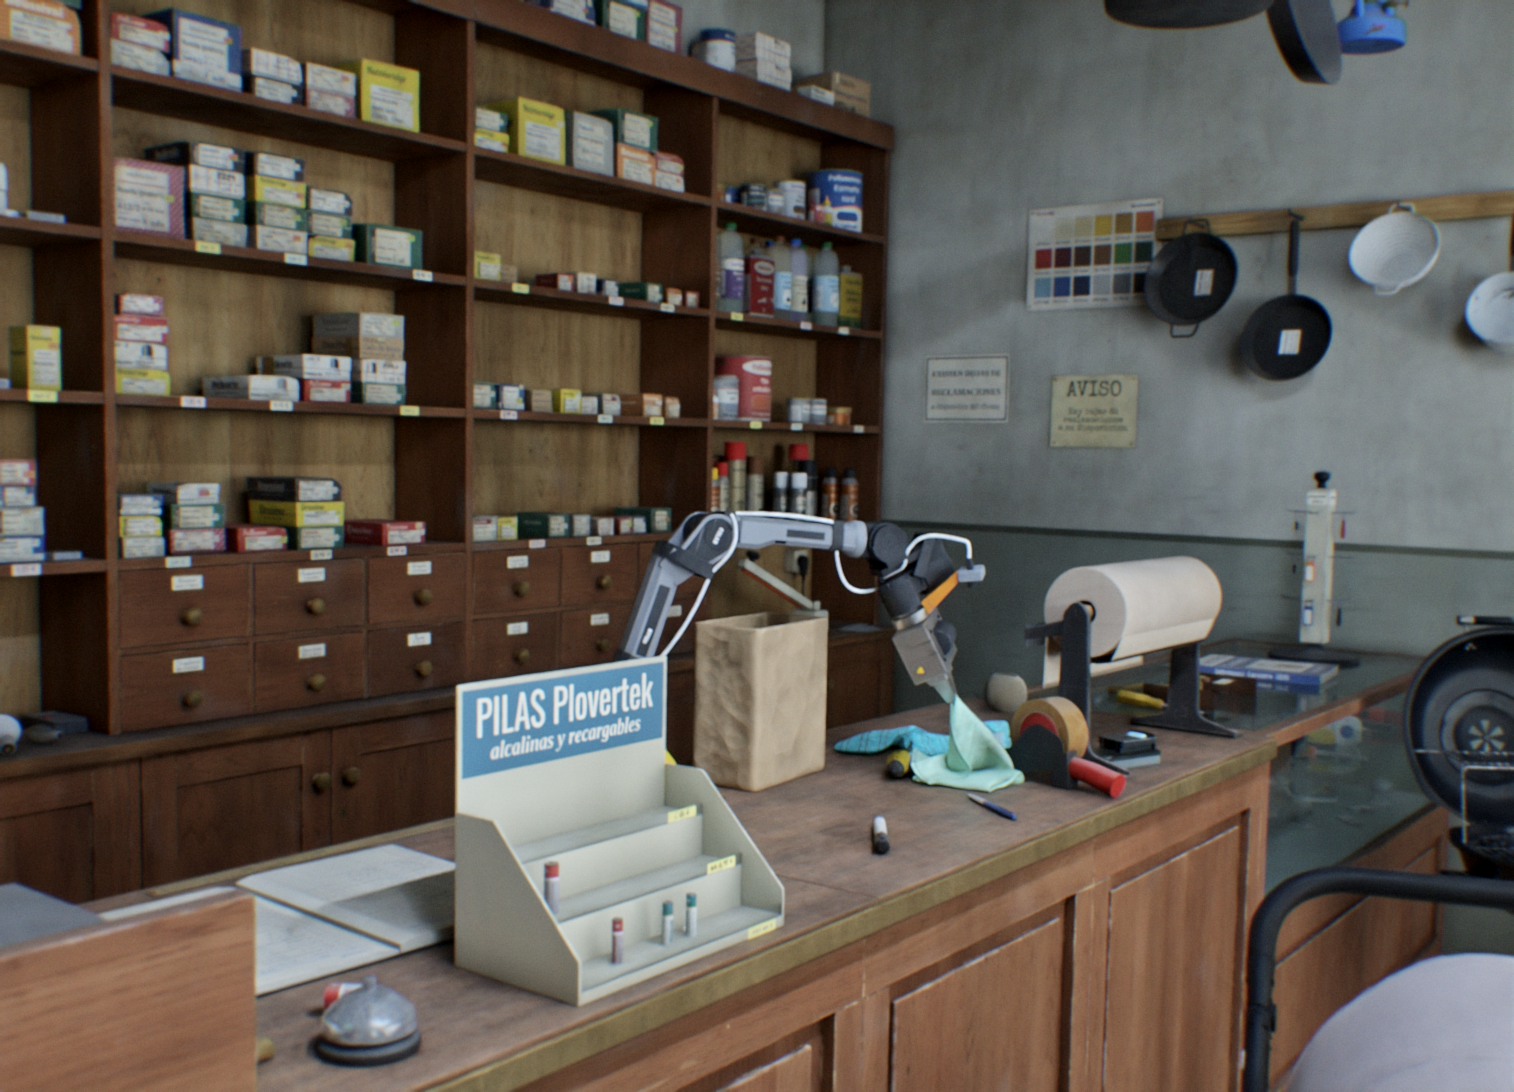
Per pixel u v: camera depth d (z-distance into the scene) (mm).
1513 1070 1102
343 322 3322
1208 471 4248
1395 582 3959
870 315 4871
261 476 3370
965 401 4705
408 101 3348
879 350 4857
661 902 1519
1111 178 4378
